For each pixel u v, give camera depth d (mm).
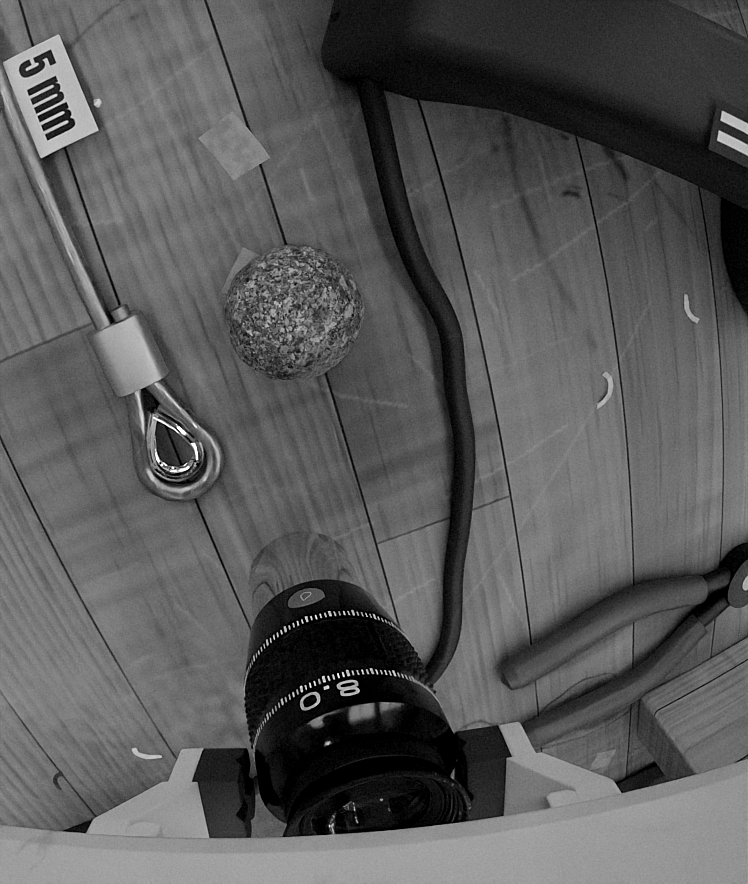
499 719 256
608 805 92
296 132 159
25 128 141
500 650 240
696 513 231
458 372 185
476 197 173
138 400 175
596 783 110
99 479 189
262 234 169
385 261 177
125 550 200
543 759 124
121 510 194
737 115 98
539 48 104
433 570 220
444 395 196
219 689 227
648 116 105
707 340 202
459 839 91
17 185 152
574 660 250
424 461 203
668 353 202
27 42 136
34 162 145
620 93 104
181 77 148
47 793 237
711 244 188
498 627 235
